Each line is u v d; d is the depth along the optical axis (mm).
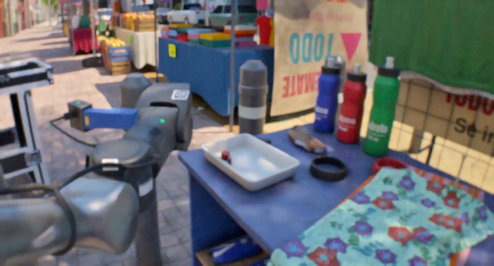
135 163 295
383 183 596
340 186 614
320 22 3071
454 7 697
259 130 1375
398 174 593
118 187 246
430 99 985
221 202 592
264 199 585
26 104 1610
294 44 2986
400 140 2606
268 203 571
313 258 416
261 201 578
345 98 801
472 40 669
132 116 421
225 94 2944
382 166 681
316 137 872
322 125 899
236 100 3029
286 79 3011
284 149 801
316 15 3026
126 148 311
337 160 693
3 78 1490
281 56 2918
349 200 553
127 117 422
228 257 823
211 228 875
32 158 1691
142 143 330
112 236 222
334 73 852
